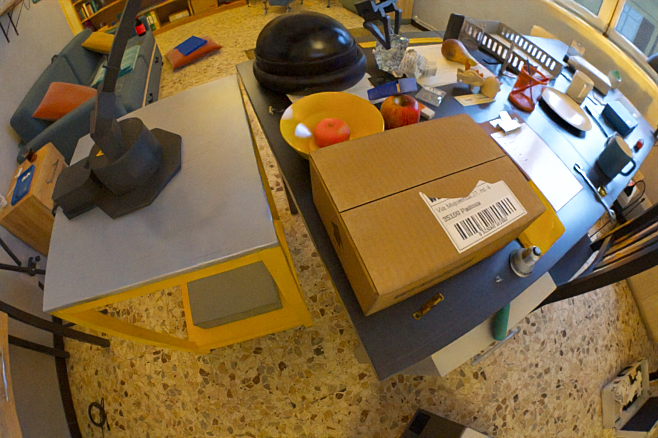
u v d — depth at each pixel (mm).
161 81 2099
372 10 389
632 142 531
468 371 923
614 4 577
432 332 321
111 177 366
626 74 777
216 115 507
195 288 889
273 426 857
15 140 902
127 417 824
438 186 298
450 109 536
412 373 655
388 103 447
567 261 665
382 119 428
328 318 1071
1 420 220
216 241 368
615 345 832
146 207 402
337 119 447
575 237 372
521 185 297
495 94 554
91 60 1632
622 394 632
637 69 664
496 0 1439
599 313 946
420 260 256
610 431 579
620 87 868
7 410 266
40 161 876
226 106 520
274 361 989
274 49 492
